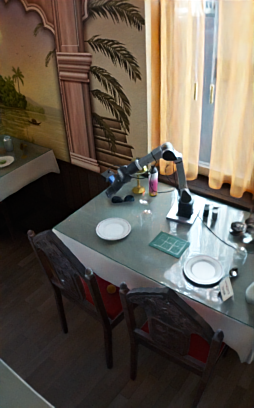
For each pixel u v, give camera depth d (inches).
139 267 59.03
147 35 66.58
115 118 84.12
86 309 66.79
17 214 124.13
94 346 75.95
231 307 50.11
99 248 63.83
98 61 77.71
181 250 61.69
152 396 64.25
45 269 64.56
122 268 59.78
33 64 92.97
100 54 76.18
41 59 89.73
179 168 63.18
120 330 79.69
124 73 74.93
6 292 91.21
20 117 111.29
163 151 60.48
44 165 102.63
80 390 66.02
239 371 67.38
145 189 80.95
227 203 73.65
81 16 73.32
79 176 106.64
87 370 70.38
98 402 63.48
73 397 64.52
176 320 43.01
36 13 81.41
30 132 111.95
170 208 73.78
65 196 118.26
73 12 74.04
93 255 63.97
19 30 89.02
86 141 95.81
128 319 52.70
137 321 81.79
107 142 90.53
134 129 82.07
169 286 54.85
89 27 73.74
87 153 98.31
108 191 67.56
